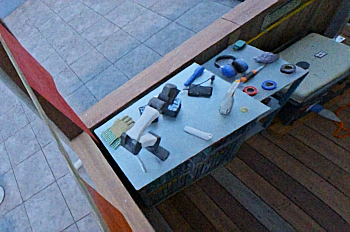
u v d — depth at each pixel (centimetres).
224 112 126.9
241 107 126.5
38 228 242.2
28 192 270.7
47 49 400.9
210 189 189.9
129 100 160.1
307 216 157.6
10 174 297.4
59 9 451.4
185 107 140.9
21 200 269.6
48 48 401.0
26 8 521.8
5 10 539.2
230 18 155.9
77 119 24.2
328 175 162.8
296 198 164.5
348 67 147.8
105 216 10.7
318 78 152.4
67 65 354.3
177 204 195.2
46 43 411.8
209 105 134.9
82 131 164.8
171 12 309.8
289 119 167.9
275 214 165.3
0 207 278.4
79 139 163.1
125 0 369.8
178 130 135.9
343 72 148.1
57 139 11.6
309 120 183.4
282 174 174.4
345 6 175.9
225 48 165.3
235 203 178.3
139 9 342.9
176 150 130.7
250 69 141.8
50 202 251.1
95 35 359.6
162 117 144.6
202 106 136.5
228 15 157.8
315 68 156.1
